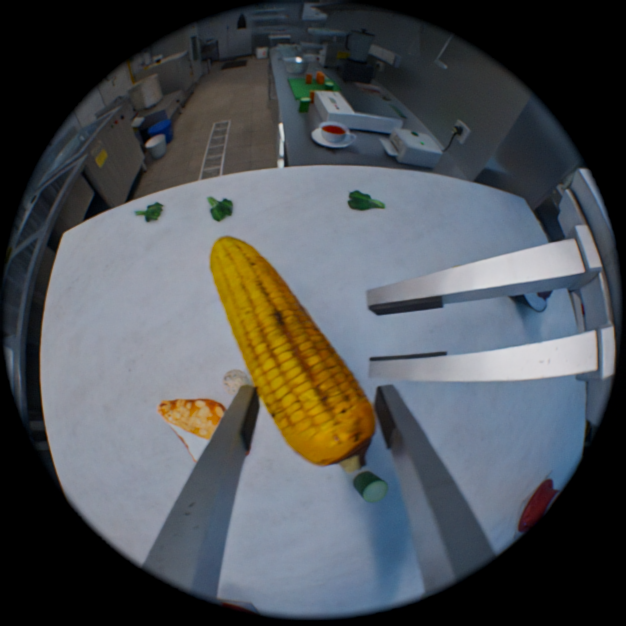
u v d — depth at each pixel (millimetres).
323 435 91
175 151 1834
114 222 475
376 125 746
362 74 947
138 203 499
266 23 2488
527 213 678
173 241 468
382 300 99
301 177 556
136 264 443
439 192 601
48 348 342
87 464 275
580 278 51
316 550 290
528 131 415
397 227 530
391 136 696
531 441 380
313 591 237
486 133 555
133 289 424
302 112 796
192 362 395
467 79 470
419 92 802
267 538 294
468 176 756
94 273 425
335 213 524
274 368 107
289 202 524
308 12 2015
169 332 406
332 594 233
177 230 478
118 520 238
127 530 233
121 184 1296
